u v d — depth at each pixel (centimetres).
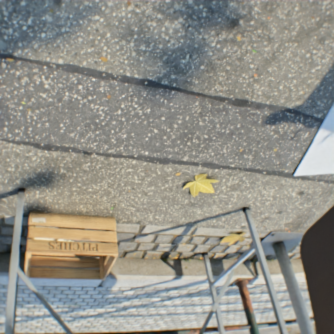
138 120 124.6
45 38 94.8
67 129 122.8
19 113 113.9
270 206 185.6
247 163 153.2
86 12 90.8
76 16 91.3
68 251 152.0
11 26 90.1
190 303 258.0
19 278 184.5
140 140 132.6
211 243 209.9
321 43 108.7
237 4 95.0
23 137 122.5
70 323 259.5
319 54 112.1
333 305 6.6
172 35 100.2
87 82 108.7
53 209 159.4
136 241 194.7
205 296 250.0
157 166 146.0
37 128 120.3
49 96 110.6
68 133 124.4
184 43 102.9
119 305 239.7
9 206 153.0
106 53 101.7
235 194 171.3
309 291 7.4
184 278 216.5
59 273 173.8
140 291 223.3
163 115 124.4
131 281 207.5
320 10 99.1
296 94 125.1
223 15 97.2
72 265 178.8
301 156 154.9
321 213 201.6
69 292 209.4
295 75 118.0
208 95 120.0
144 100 117.9
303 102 128.7
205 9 95.1
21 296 205.8
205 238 205.1
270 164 156.2
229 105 125.0
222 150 144.0
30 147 126.9
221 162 150.1
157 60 106.3
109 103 116.7
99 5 89.9
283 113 131.9
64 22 92.0
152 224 182.2
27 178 140.0
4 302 210.7
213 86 117.3
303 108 131.2
